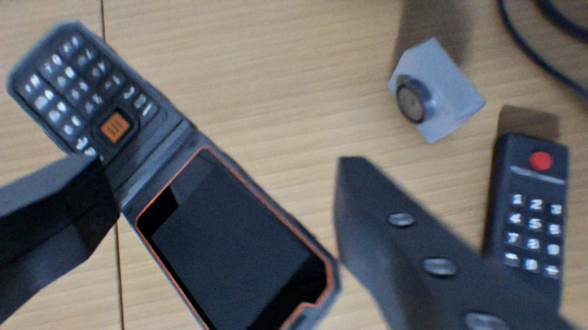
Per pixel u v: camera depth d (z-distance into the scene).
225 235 0.094
